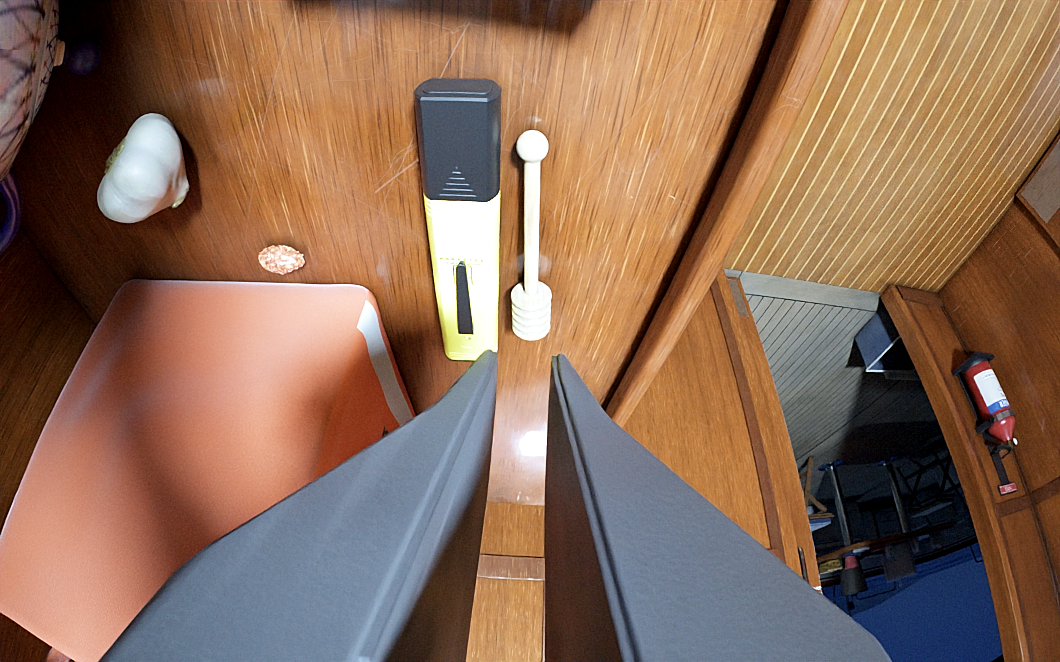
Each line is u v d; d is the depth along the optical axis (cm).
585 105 15.6
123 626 11.9
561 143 17.0
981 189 105.1
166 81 14.0
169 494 15.4
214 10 12.1
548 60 14.3
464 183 16.3
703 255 18.8
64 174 16.8
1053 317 89.2
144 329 20.9
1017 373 103.1
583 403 6.8
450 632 5.2
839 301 154.2
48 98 13.3
